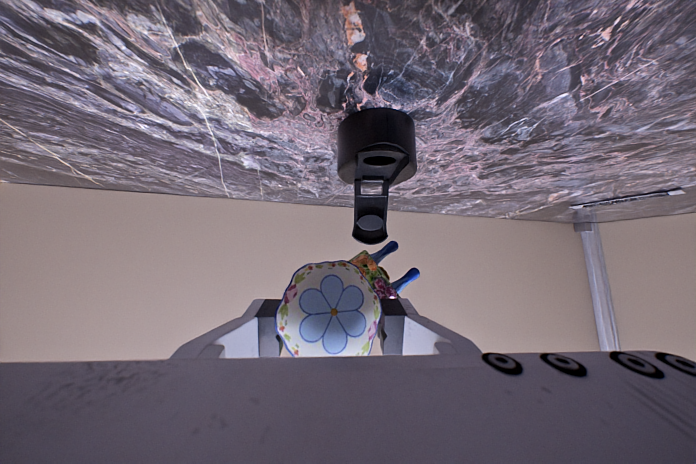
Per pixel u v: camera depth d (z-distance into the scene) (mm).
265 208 421
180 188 348
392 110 161
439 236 529
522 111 165
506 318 550
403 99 152
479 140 205
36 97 151
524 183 322
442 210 503
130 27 105
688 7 96
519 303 570
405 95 149
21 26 105
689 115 169
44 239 323
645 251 582
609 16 100
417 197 396
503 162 252
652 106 159
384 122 158
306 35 109
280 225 425
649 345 568
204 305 369
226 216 399
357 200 213
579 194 376
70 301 321
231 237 396
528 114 168
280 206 430
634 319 594
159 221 368
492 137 200
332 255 445
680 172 280
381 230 219
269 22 103
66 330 315
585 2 95
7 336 298
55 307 316
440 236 530
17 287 308
